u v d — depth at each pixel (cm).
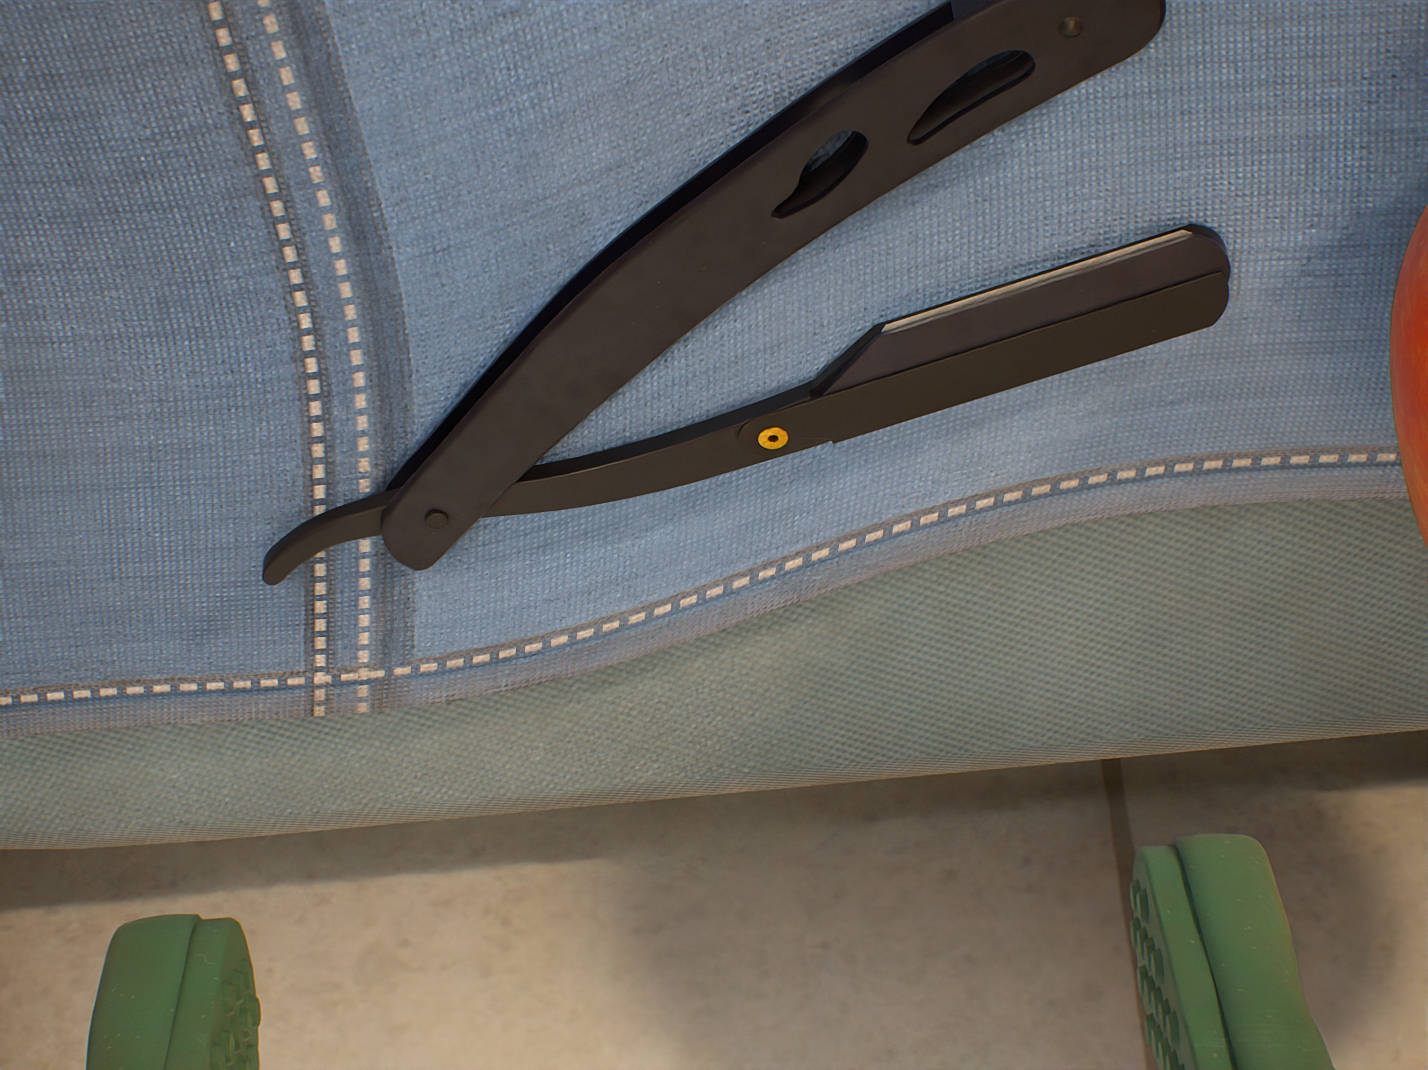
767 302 38.0
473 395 38.7
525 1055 45.2
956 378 38.3
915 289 37.9
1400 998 44.1
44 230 36.9
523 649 42.4
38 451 39.5
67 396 38.8
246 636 42.1
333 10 34.8
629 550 41.1
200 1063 25.3
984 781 47.8
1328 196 37.0
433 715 43.9
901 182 35.8
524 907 47.1
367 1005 46.2
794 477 40.1
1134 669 43.5
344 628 42.1
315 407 39.2
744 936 46.2
